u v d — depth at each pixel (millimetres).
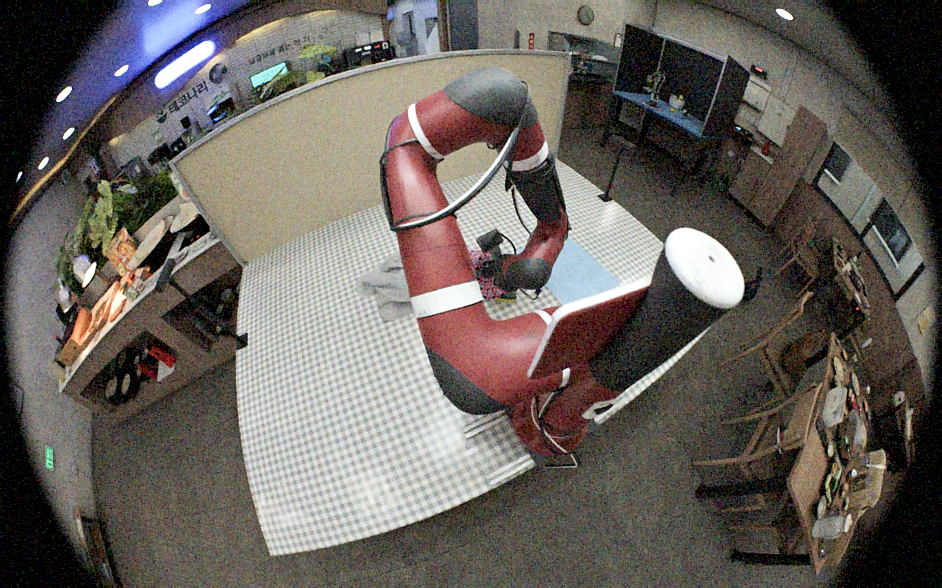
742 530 760
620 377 292
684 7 1553
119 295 827
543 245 636
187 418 1274
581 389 380
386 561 945
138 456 962
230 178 776
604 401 364
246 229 981
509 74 290
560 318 207
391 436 687
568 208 1213
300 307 939
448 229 376
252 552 840
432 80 899
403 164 358
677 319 185
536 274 626
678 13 1720
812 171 1374
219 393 1419
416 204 361
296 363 809
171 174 940
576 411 431
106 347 722
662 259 188
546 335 238
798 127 1159
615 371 291
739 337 1539
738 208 2586
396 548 992
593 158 2989
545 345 247
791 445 496
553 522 1055
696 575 690
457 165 1305
